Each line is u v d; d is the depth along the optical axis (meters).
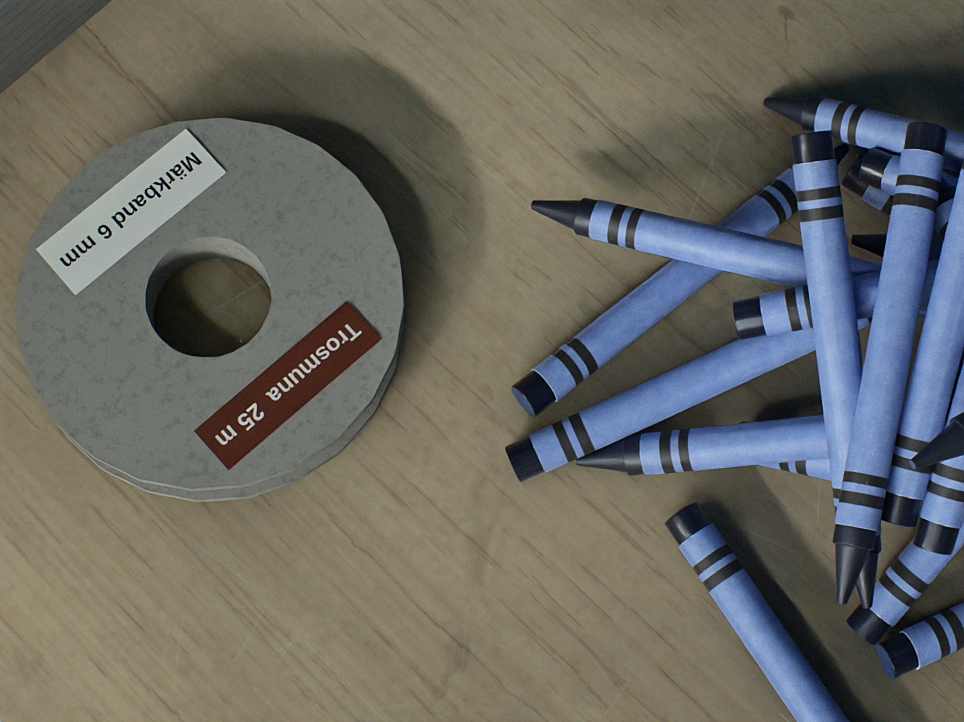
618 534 0.356
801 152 0.332
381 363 0.356
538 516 0.357
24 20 0.375
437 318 0.372
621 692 0.344
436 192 0.383
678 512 0.350
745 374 0.354
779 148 0.389
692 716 0.343
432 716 0.341
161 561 0.351
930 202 0.331
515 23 0.399
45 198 0.380
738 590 0.344
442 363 0.369
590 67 0.395
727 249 0.356
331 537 0.354
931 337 0.326
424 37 0.397
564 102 0.392
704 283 0.372
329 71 0.393
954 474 0.324
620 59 0.396
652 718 0.342
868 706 0.344
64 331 0.356
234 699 0.341
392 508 0.357
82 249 0.362
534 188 0.384
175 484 0.345
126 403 0.351
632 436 0.356
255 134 0.374
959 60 0.399
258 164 0.371
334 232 0.366
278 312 0.359
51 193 0.380
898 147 0.372
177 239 0.364
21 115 0.387
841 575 0.321
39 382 0.352
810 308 0.340
